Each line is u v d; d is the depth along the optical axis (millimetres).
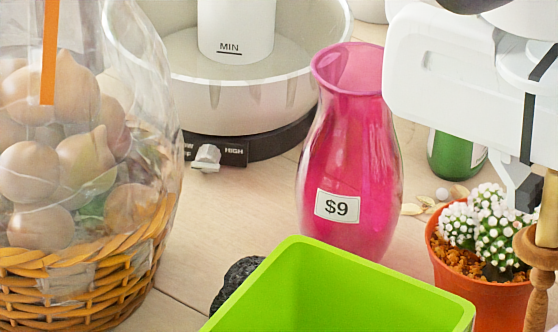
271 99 1133
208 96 1123
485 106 851
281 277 936
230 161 1175
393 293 918
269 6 1217
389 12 875
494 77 840
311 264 940
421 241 1121
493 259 979
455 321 902
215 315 878
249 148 1178
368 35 1346
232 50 1224
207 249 1102
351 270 926
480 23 837
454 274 988
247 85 1118
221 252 1100
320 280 943
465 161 1168
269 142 1183
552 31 767
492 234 966
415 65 866
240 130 1159
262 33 1225
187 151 1175
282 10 1273
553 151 840
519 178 887
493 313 1003
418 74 868
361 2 1352
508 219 969
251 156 1183
